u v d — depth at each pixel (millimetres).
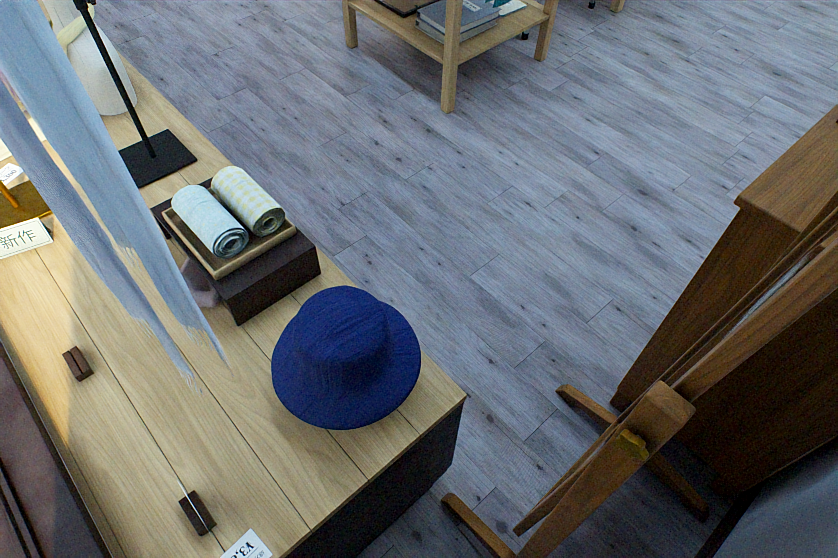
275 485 988
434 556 1377
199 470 1002
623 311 1830
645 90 2584
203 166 1488
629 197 2154
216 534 938
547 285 1890
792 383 1097
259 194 1174
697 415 1363
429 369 1133
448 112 2444
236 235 1136
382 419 1066
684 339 1257
